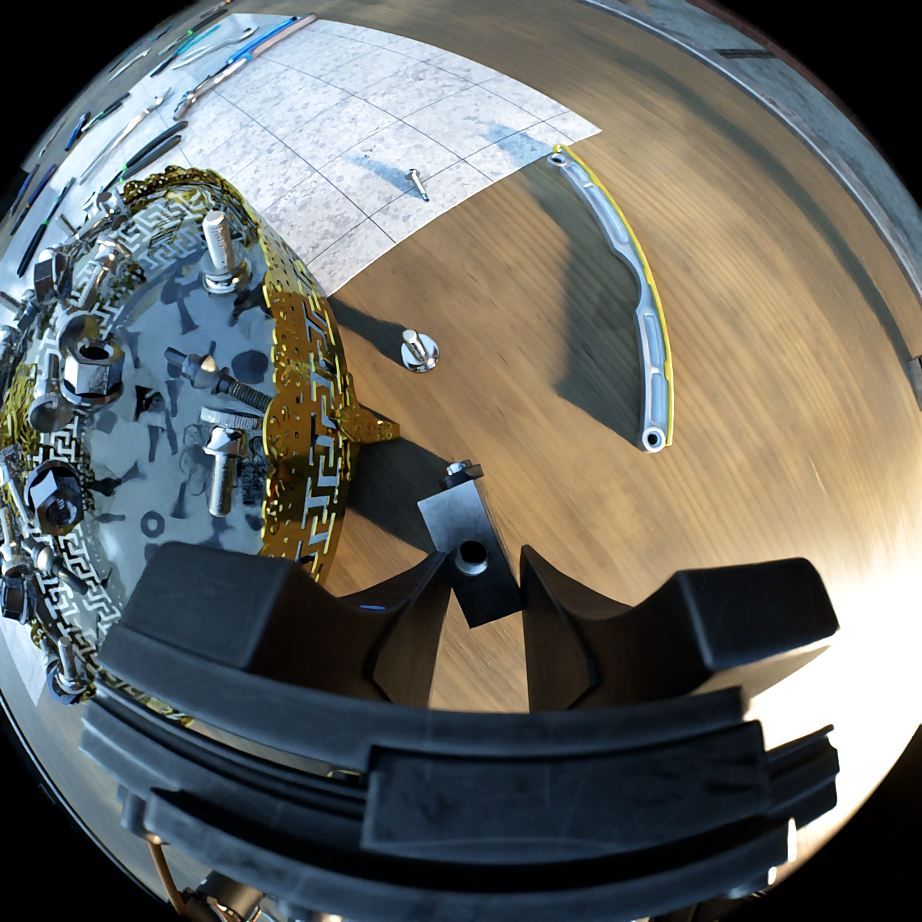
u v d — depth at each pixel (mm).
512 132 194
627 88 188
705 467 176
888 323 157
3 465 69
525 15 202
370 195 201
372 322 197
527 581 117
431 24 211
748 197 176
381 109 205
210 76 227
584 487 182
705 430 177
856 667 150
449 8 212
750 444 173
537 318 188
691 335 179
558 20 198
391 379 194
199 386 96
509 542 185
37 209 298
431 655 102
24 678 244
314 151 208
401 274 196
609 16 193
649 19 176
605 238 184
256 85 227
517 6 204
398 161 200
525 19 201
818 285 168
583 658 52
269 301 99
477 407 189
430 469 190
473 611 122
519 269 190
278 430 103
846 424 164
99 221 100
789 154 170
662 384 173
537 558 115
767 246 174
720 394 176
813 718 153
